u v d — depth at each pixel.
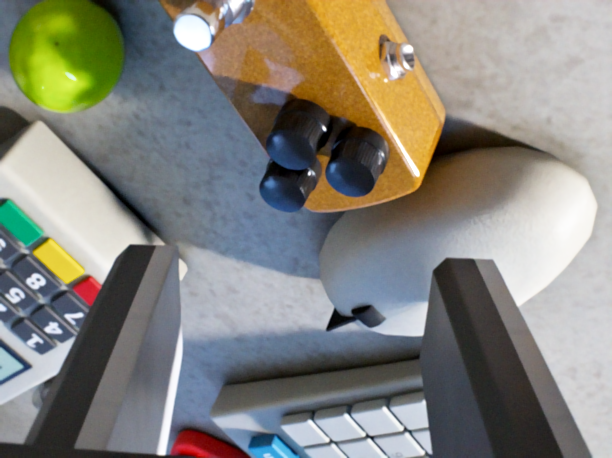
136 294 0.104
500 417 0.083
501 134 0.244
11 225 0.298
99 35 0.240
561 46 0.217
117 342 0.093
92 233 0.307
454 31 0.225
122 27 0.262
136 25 0.260
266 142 0.210
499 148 0.244
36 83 0.240
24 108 0.306
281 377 0.379
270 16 0.200
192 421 0.441
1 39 0.284
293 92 0.214
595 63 0.217
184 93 0.274
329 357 0.355
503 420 0.082
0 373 0.354
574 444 0.078
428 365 0.120
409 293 0.257
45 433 0.075
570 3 0.207
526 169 0.233
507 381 0.089
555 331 0.297
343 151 0.208
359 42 0.207
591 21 0.209
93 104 0.254
